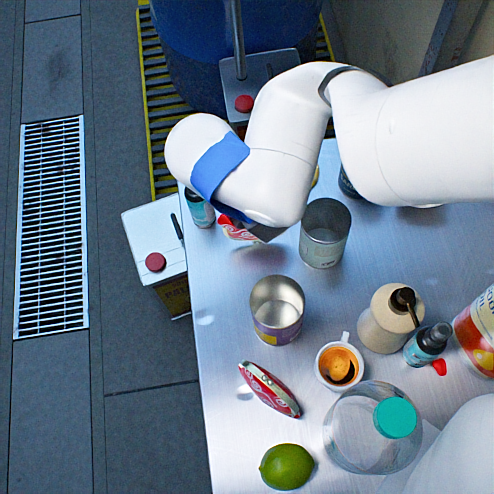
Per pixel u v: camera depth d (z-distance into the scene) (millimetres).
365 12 1732
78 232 1850
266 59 1535
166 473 1499
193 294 804
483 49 1018
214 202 532
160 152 1864
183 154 491
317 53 1984
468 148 274
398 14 1438
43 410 1595
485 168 272
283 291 748
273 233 672
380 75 411
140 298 1722
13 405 1607
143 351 1649
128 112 2040
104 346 1664
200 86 1752
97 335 1680
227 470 699
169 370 1619
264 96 479
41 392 1618
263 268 814
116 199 1883
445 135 283
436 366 722
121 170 1932
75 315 1716
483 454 311
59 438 1558
